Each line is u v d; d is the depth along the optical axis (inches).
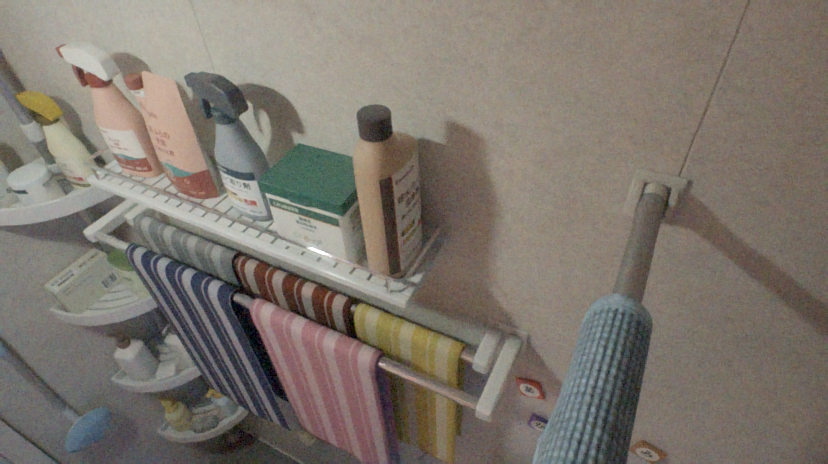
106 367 60.17
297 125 29.71
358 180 23.07
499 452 44.91
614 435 13.05
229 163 28.74
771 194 19.29
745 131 18.30
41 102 38.58
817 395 24.32
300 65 26.56
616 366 14.29
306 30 24.89
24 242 47.66
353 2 22.61
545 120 21.83
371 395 34.41
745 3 15.90
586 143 21.61
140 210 43.07
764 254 20.99
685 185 20.50
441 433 39.92
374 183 22.66
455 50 21.74
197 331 43.34
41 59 38.90
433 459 53.56
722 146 19.02
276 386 46.85
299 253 29.30
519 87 21.42
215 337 42.12
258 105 30.23
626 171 21.56
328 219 26.15
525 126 22.49
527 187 24.61
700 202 20.86
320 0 23.38
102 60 29.93
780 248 20.49
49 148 41.73
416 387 36.78
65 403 56.60
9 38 39.17
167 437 70.54
